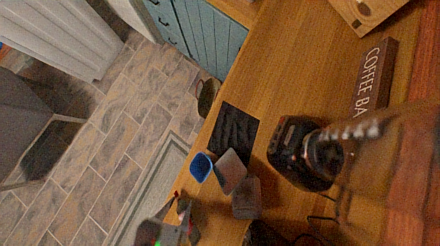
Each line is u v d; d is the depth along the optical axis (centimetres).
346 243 36.9
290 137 35.2
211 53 102.6
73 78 144.4
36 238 114.2
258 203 39.1
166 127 136.4
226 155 42.3
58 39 103.3
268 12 56.5
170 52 154.0
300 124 34.8
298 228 40.4
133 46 154.3
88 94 141.2
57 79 143.7
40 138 130.9
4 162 92.7
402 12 51.5
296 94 49.2
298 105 48.4
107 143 131.6
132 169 127.4
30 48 92.4
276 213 41.0
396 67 44.6
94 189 123.0
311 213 41.3
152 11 109.4
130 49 153.4
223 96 48.3
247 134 45.6
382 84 41.2
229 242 39.2
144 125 136.2
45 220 117.0
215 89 140.9
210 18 73.0
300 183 35.3
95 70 136.4
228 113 47.0
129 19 130.8
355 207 38.6
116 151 130.3
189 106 141.5
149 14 120.3
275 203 41.6
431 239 26.7
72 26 107.7
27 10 85.4
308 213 41.3
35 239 114.0
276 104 48.2
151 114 138.7
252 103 48.1
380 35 55.7
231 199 40.8
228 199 41.5
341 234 39.0
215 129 45.7
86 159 128.1
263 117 47.1
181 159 129.8
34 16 88.8
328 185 30.7
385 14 45.5
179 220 40.0
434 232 26.6
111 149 130.6
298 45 53.6
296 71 51.2
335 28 55.8
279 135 39.1
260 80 50.0
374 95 41.3
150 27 127.8
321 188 31.1
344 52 53.5
